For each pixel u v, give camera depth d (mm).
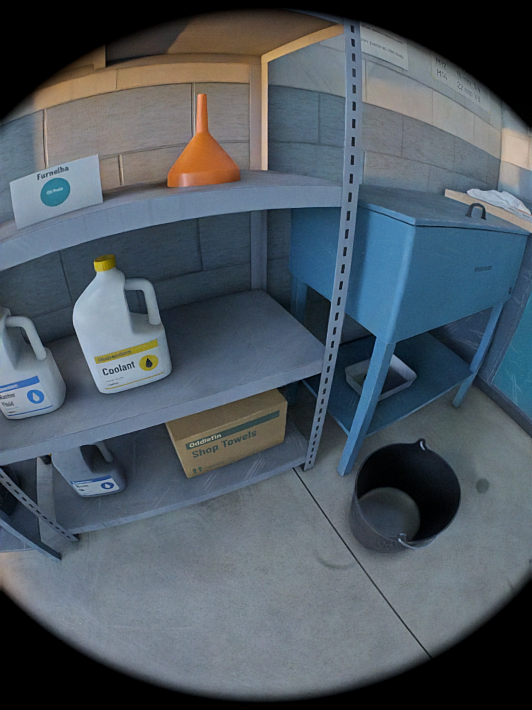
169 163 700
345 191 510
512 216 859
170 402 635
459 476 976
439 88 793
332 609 646
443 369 1159
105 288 532
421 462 872
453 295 685
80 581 655
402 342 1309
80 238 373
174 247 853
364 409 821
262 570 764
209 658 514
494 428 1143
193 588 704
